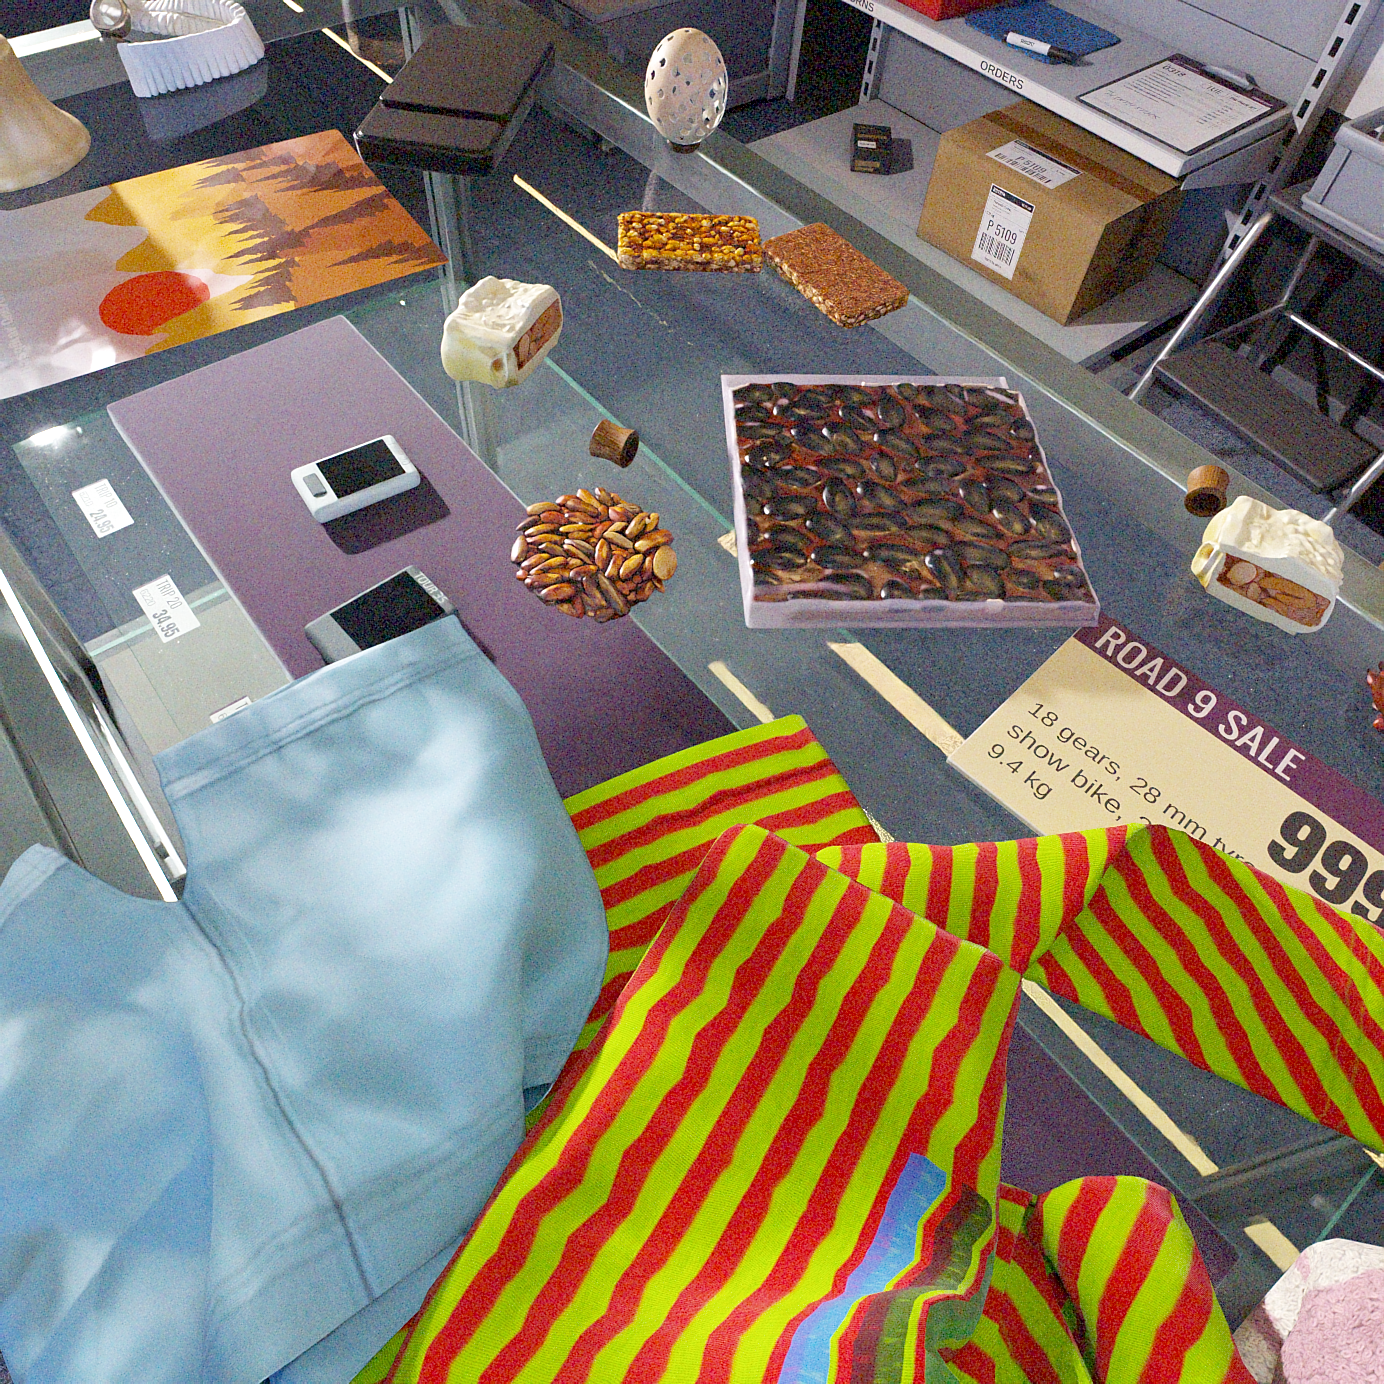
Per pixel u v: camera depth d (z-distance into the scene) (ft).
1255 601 1.222
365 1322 0.671
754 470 1.288
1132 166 6.062
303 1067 0.770
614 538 1.213
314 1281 0.643
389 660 1.124
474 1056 0.763
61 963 0.893
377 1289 0.668
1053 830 1.042
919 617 1.195
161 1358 0.744
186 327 1.454
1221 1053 0.911
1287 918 0.980
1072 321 6.246
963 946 0.910
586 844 1.003
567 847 0.969
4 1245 0.777
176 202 1.642
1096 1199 0.756
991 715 1.123
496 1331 0.647
